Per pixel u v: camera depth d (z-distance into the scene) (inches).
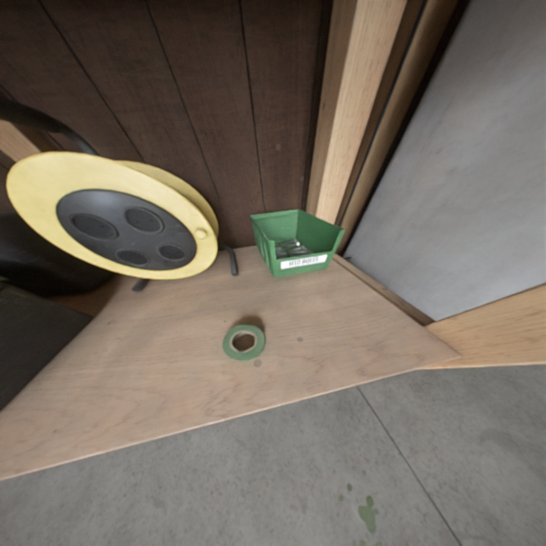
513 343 5.36
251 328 8.34
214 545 7.89
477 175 8.81
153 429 5.73
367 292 10.77
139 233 8.35
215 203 17.15
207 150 13.28
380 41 7.55
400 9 6.94
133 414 6.16
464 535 7.58
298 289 11.65
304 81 11.21
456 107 8.77
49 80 9.17
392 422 11.03
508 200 8.09
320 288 11.54
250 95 11.48
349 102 9.12
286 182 16.84
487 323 5.84
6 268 10.10
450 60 8.47
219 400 6.30
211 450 10.64
